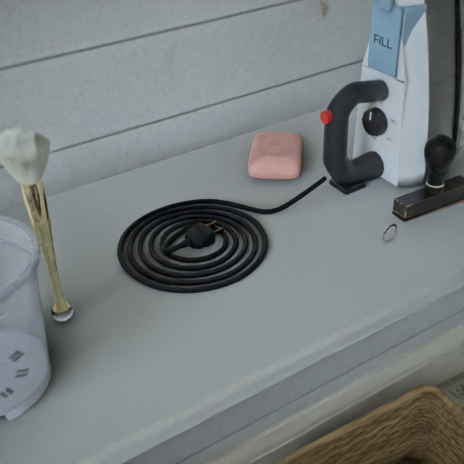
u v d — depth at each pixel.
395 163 0.770
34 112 0.809
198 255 0.692
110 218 0.755
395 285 0.641
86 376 0.559
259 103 0.987
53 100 0.815
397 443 1.486
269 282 0.652
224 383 0.547
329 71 1.031
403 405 1.440
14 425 0.520
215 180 0.815
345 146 0.742
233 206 0.761
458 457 1.436
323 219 0.737
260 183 0.805
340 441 1.379
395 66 0.713
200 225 0.703
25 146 0.510
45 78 0.797
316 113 0.959
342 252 0.687
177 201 0.779
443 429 1.450
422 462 1.527
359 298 0.628
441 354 1.613
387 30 0.706
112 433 0.510
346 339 0.596
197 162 0.854
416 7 0.690
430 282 0.643
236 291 0.642
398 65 0.714
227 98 0.952
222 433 1.317
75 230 0.737
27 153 0.510
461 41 0.716
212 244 0.702
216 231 0.706
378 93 0.732
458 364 1.682
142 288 0.651
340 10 0.988
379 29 0.715
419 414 1.483
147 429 0.514
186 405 0.530
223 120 0.966
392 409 1.430
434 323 1.564
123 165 0.910
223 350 0.578
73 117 0.839
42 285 0.661
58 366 0.570
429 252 0.682
